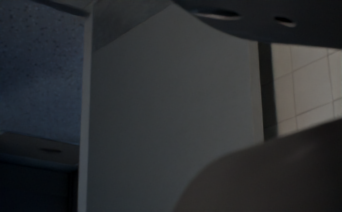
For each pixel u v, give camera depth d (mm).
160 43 2276
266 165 84
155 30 2317
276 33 132
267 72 2335
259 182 81
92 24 2679
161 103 2197
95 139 2470
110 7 2594
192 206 87
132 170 2243
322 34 124
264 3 118
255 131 1841
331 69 2094
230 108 1928
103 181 2367
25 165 4824
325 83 2103
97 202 2368
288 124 2199
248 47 1926
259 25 131
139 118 2277
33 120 3990
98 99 2516
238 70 1937
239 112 1895
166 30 2265
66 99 3687
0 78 3415
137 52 2376
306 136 85
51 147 4458
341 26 116
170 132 2125
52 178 4914
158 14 2324
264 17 125
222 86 1976
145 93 2281
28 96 3642
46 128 4124
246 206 79
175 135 2101
